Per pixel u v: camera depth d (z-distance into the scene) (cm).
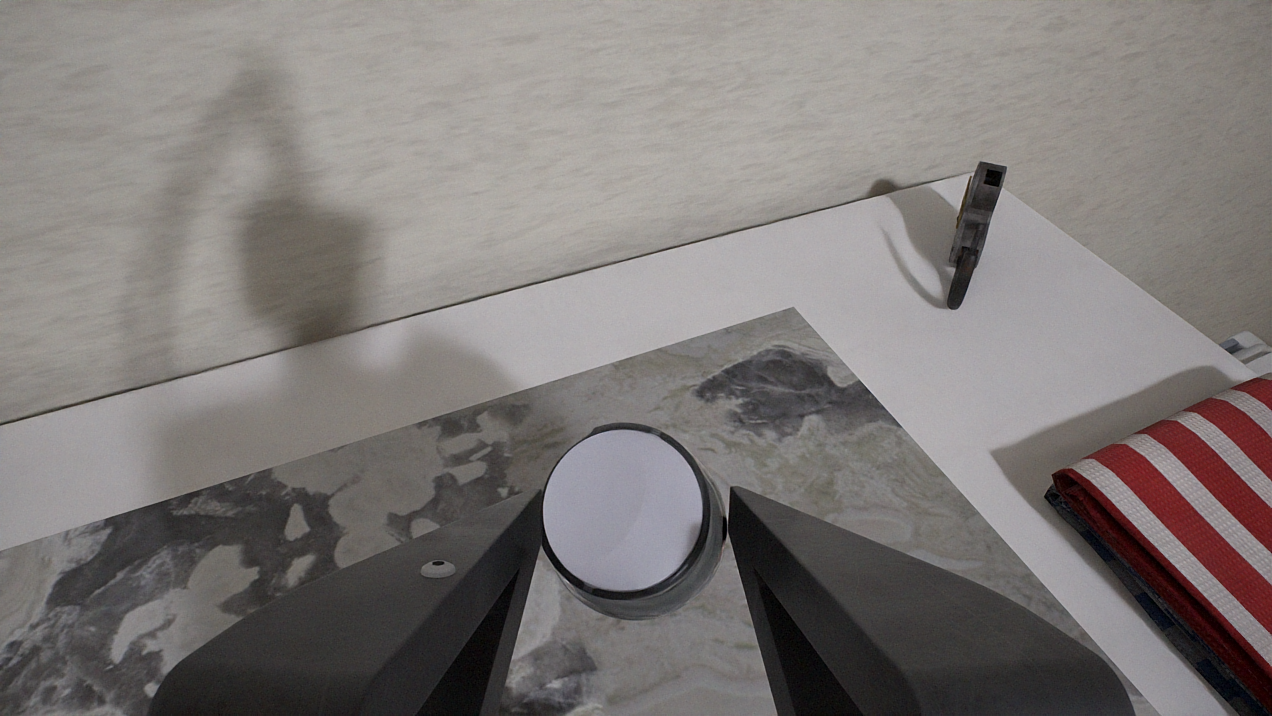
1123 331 41.3
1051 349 39.9
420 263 39.4
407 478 32.0
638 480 11.6
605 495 11.6
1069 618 29.0
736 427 34.9
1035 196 61.8
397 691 7.5
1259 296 107.9
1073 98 55.0
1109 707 6.6
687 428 34.7
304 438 33.2
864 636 7.8
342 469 32.1
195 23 27.6
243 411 34.1
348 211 35.6
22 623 26.6
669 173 42.8
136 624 26.9
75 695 25.1
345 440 33.3
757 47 39.6
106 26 26.5
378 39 31.0
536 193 39.7
